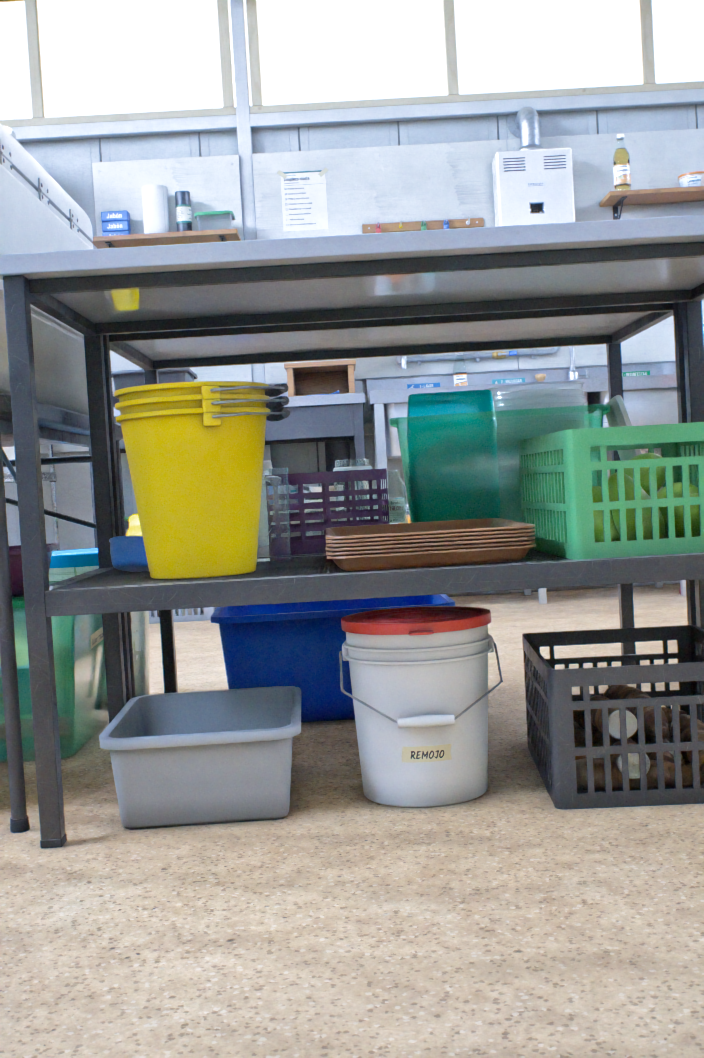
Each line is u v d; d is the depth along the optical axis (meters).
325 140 5.378
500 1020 1.155
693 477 2.196
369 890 1.548
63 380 2.393
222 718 2.265
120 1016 1.213
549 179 5.173
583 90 5.333
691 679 1.851
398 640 1.906
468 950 1.332
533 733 2.184
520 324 2.704
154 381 3.023
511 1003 1.191
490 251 1.814
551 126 5.381
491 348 3.001
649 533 1.888
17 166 2.107
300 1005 1.215
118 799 1.896
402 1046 1.114
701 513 1.846
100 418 2.339
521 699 2.815
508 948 1.331
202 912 1.501
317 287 2.050
